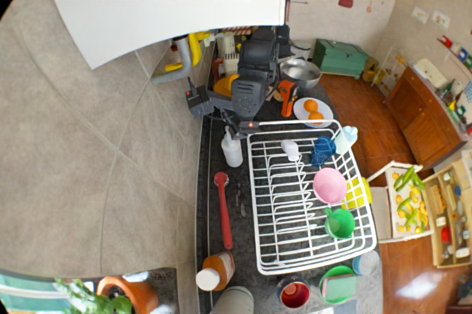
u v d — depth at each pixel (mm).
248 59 290
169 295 198
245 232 462
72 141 95
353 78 2208
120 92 164
